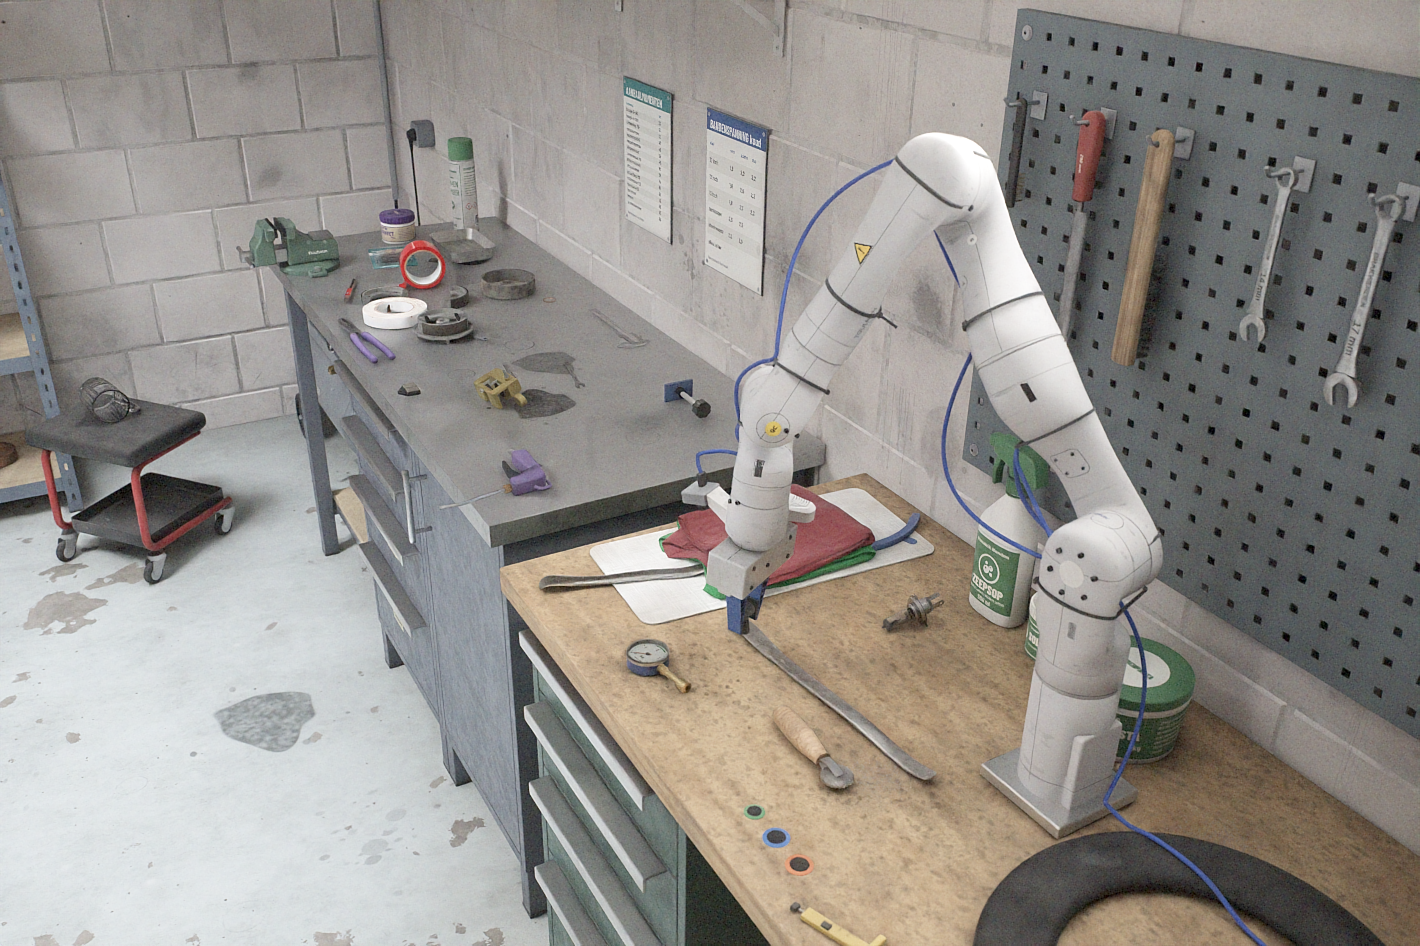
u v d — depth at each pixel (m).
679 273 2.541
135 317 3.951
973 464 1.812
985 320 1.272
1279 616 1.398
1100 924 1.239
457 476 2.058
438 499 2.269
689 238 2.470
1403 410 1.216
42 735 2.813
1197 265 1.391
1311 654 1.399
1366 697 1.323
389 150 4.059
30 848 2.506
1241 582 1.434
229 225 3.976
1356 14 1.194
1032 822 1.364
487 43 3.195
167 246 3.911
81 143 3.675
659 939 1.643
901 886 1.279
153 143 3.775
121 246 3.845
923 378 1.909
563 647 1.638
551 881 1.963
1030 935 1.197
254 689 2.972
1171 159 1.350
